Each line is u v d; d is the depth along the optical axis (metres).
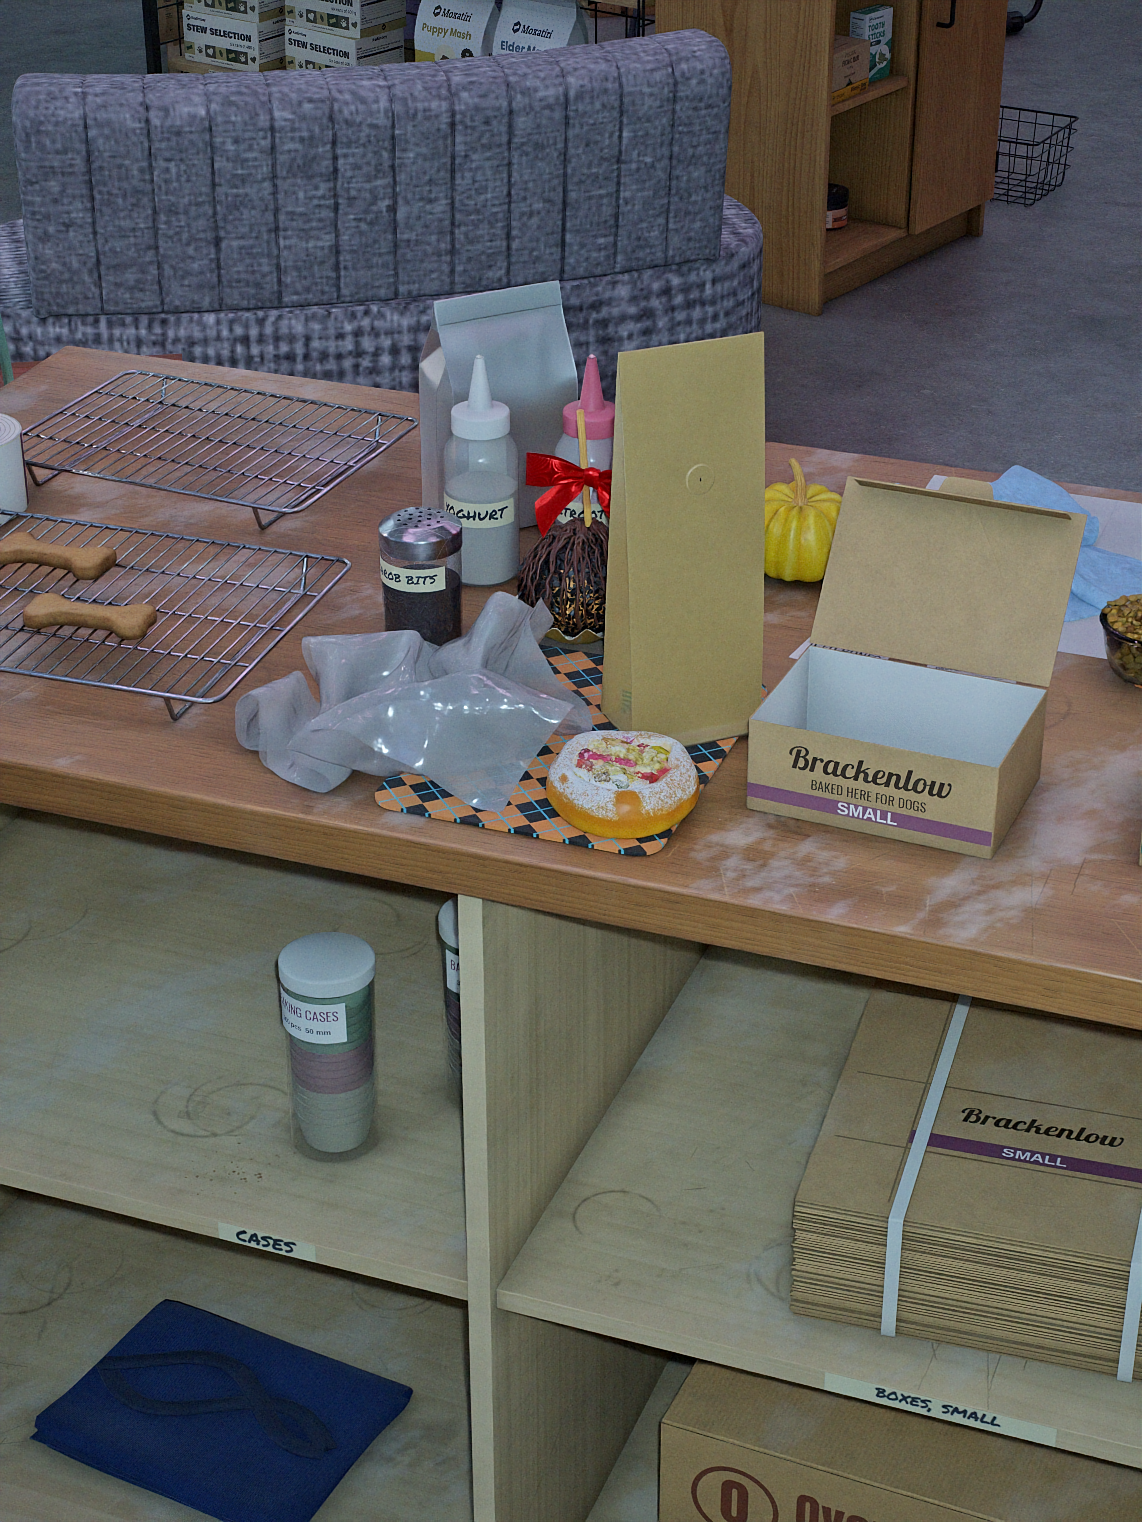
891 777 1.777
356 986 2.068
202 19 6.121
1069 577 1.843
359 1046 2.102
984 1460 2.073
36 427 2.371
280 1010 2.326
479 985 1.865
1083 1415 1.885
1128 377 5.043
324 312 4.183
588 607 2.016
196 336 4.173
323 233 4.126
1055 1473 2.061
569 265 4.275
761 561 1.878
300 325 4.180
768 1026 2.301
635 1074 2.241
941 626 1.868
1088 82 6.846
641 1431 2.448
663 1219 2.075
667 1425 2.115
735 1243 2.050
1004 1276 1.905
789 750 1.800
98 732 1.934
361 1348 2.547
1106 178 6.132
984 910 1.721
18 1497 2.379
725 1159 2.141
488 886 1.798
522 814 1.823
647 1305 1.988
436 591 2.012
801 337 5.237
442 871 1.806
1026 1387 1.910
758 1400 2.133
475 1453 2.074
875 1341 1.953
